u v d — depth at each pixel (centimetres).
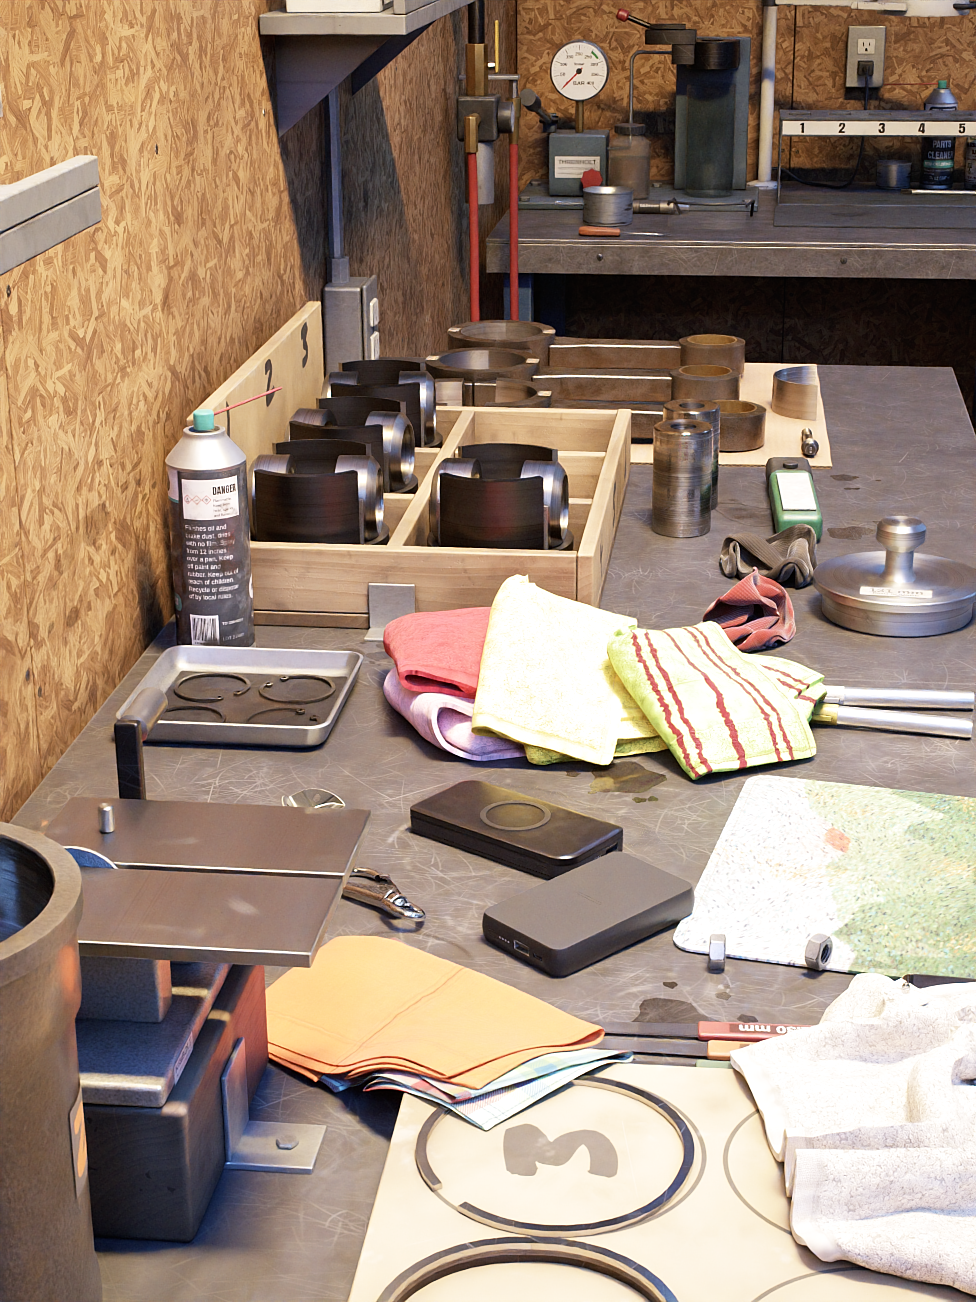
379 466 191.0
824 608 187.9
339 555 183.7
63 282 158.4
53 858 86.3
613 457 210.1
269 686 172.0
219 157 202.4
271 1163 109.2
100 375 168.1
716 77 411.0
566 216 398.1
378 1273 96.4
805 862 141.4
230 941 100.1
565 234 379.1
